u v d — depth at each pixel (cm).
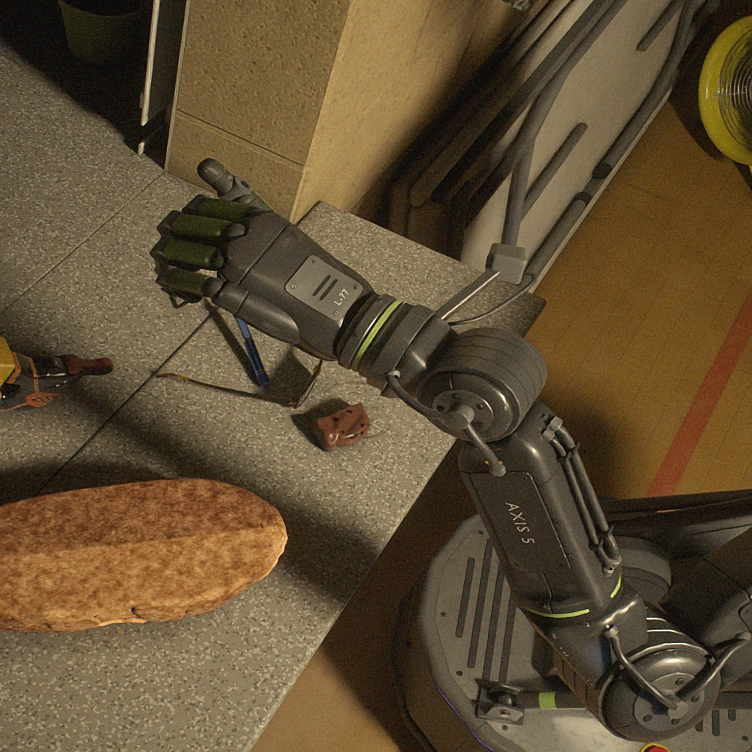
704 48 322.4
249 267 75.5
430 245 177.8
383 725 188.3
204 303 118.1
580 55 199.9
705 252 272.6
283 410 111.9
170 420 108.7
